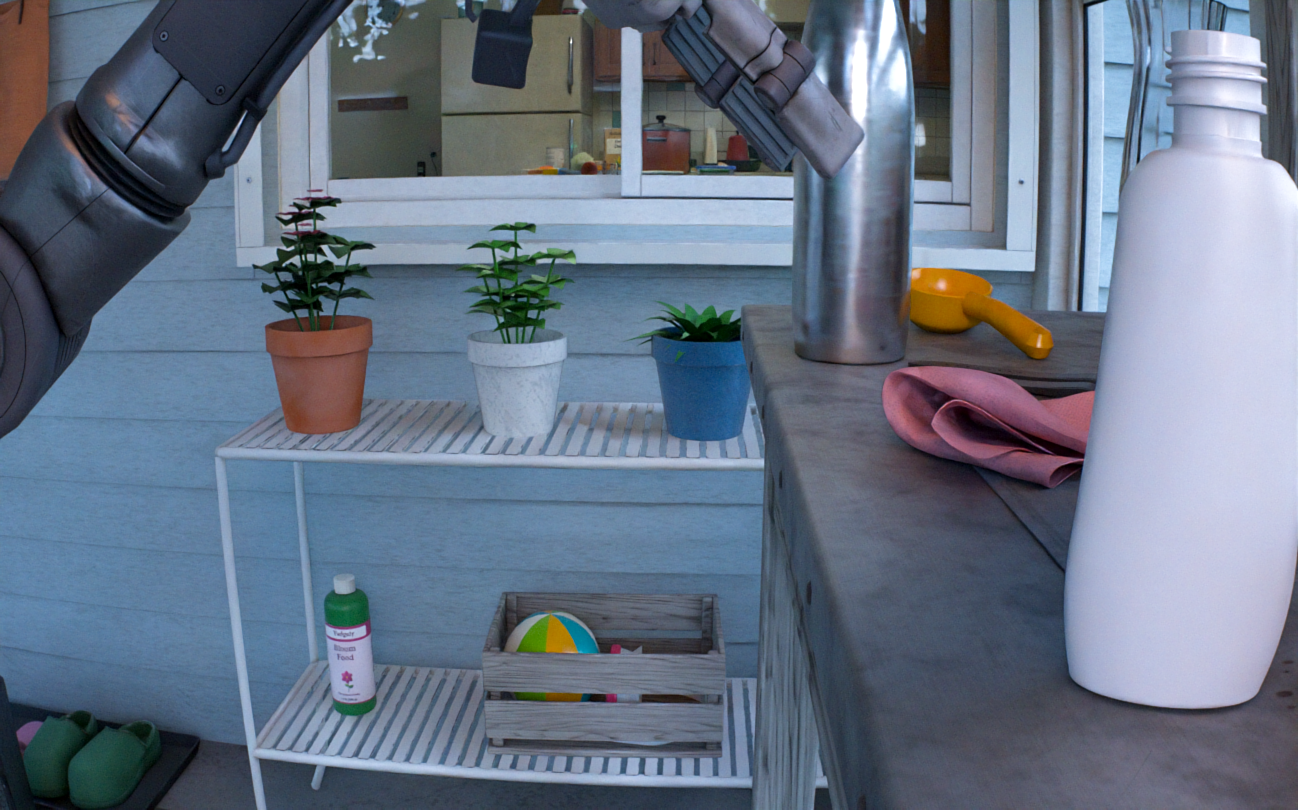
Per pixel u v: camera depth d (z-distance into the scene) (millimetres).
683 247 1674
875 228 592
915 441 427
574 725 1500
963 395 418
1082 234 1585
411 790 1855
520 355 1433
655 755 1509
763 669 842
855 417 491
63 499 1899
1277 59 755
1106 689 224
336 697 1605
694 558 1840
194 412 1846
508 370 1441
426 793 1848
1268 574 206
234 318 1812
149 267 1803
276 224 1782
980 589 293
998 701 230
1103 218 1696
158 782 1798
